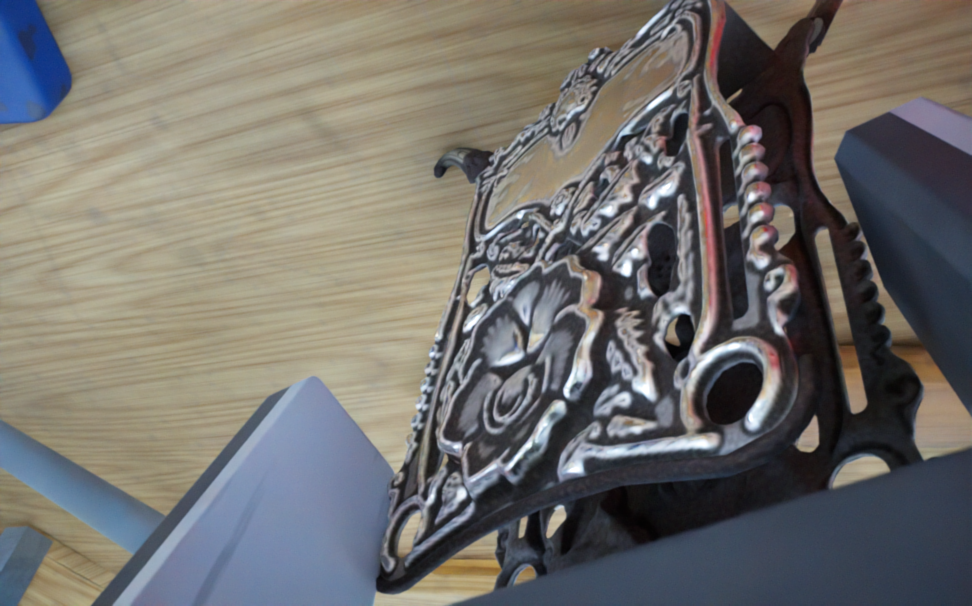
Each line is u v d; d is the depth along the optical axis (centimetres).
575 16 13.6
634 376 7.0
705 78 9.0
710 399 9.3
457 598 30.3
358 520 9.3
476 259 12.1
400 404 24.1
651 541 8.8
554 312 8.6
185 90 16.1
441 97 15.3
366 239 18.7
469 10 13.8
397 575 8.8
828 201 9.3
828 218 9.1
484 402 8.8
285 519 8.1
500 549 10.8
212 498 7.4
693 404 6.3
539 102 15.0
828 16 11.6
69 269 21.5
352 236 18.7
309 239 19.0
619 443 6.8
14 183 19.1
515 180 12.6
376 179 17.2
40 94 15.2
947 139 5.9
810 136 10.3
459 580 30.5
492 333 9.6
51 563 38.0
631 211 8.8
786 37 11.9
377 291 20.1
